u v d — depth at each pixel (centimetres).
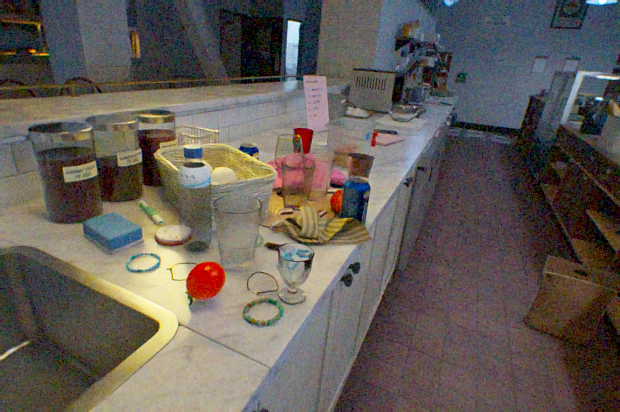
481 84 764.6
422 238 283.2
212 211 74.0
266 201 82.8
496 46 731.5
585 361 173.0
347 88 284.7
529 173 487.7
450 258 256.7
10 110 91.8
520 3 692.5
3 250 65.3
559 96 429.7
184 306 54.9
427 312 199.0
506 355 173.1
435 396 148.9
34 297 67.8
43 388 62.2
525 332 189.3
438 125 238.1
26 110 93.3
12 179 82.3
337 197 88.4
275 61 811.4
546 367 167.8
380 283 177.2
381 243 147.4
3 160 79.8
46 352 69.3
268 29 794.6
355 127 209.5
